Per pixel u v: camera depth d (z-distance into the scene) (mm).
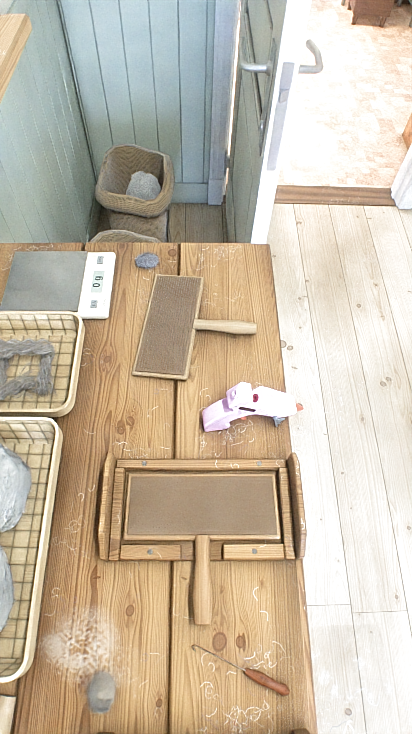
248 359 814
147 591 628
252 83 1114
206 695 568
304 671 583
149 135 1790
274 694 569
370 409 1599
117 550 632
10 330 818
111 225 1592
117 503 659
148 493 674
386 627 1264
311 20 3032
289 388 1633
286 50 744
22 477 673
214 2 1371
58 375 788
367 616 1278
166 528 646
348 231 2023
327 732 1139
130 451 727
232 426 751
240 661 588
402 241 2001
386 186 2181
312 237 1999
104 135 1786
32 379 783
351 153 2300
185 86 1614
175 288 871
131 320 850
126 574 638
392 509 1429
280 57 754
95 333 835
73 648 591
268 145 908
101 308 841
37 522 667
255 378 796
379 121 2449
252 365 808
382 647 1239
